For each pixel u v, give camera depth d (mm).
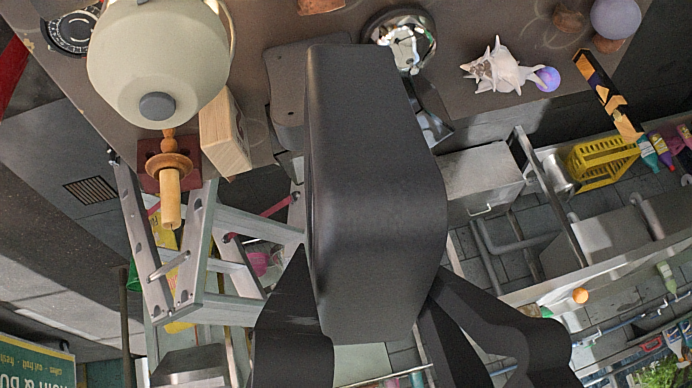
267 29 418
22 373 2852
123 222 2077
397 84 177
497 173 2110
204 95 210
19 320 3021
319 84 174
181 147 514
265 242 2666
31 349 3073
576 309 2318
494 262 2505
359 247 129
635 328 2178
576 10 451
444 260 2536
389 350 2305
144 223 1267
